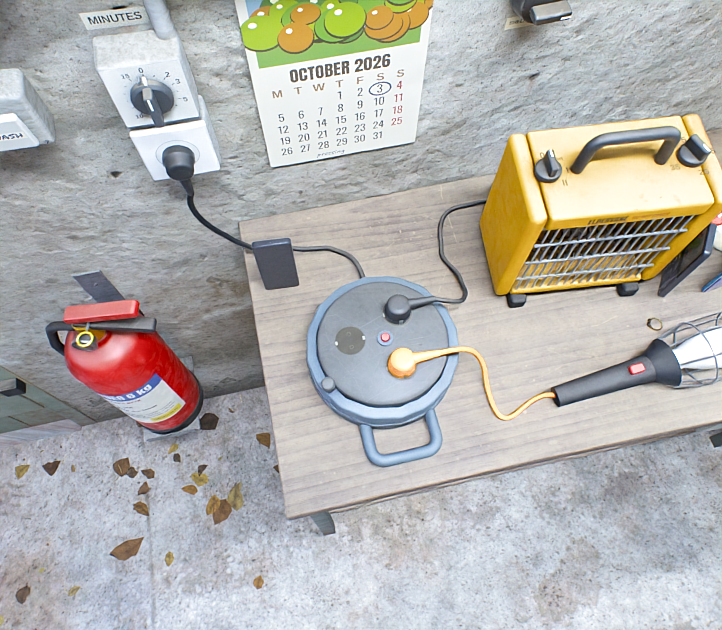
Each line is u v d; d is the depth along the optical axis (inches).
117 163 30.94
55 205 32.85
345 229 37.37
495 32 28.64
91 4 23.24
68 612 59.25
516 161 28.73
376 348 31.13
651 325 34.86
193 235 38.09
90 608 59.34
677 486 63.97
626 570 60.76
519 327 34.78
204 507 62.89
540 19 25.70
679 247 31.43
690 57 33.60
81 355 38.60
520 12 26.51
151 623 58.79
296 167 34.22
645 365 31.80
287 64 27.32
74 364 38.87
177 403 47.96
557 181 28.12
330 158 34.16
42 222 33.91
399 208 38.00
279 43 26.22
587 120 36.44
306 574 60.40
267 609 59.20
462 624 58.76
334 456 31.81
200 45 25.71
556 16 25.77
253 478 64.03
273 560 60.90
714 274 36.17
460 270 36.25
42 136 26.33
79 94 26.70
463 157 36.92
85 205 33.35
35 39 24.09
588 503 63.20
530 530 62.11
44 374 52.07
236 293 46.35
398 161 35.81
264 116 29.87
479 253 36.72
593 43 30.81
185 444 65.44
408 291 32.45
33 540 61.75
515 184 28.98
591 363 33.93
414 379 30.47
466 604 59.42
